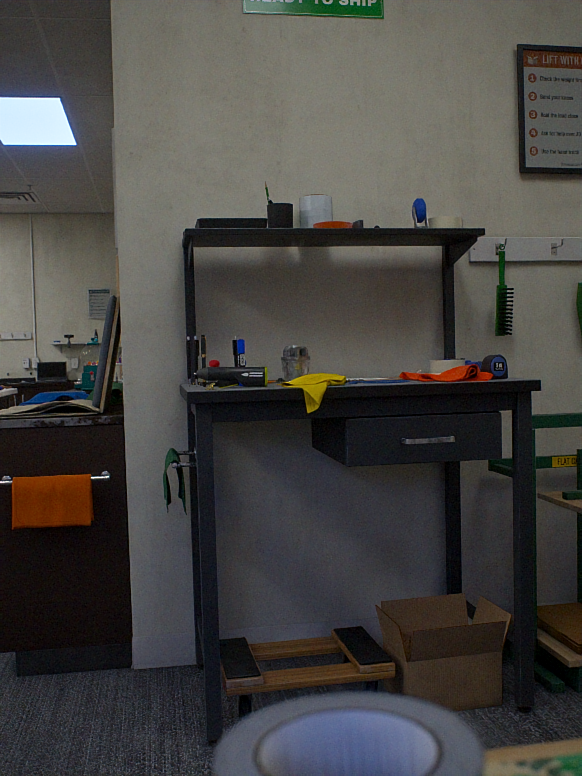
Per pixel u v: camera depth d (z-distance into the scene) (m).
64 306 9.369
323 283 2.613
